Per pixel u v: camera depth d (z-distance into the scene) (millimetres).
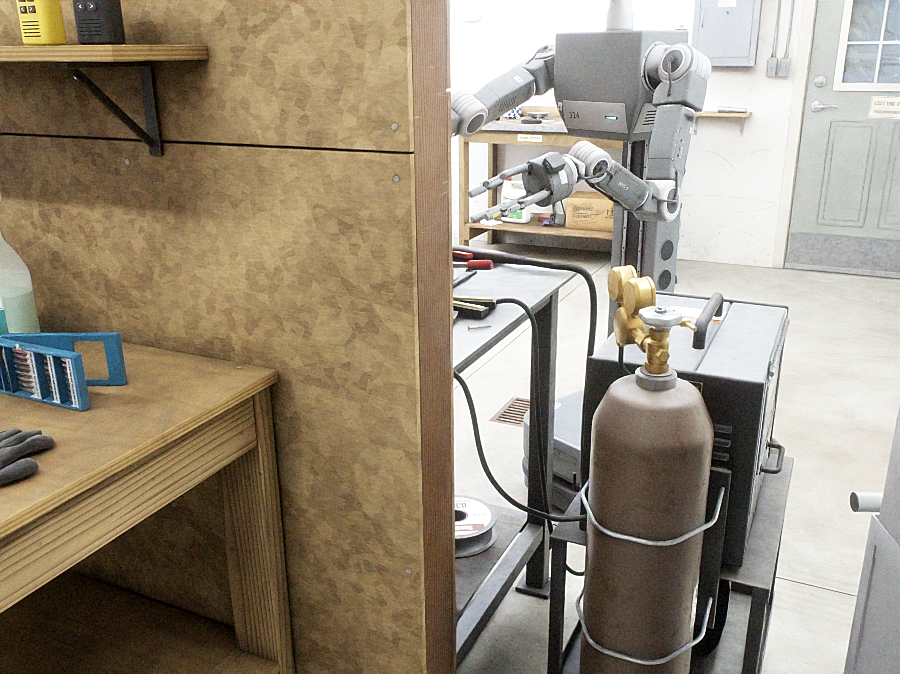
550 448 2045
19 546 870
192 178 1182
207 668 1338
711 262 5450
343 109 1043
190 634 1417
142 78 1157
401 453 1169
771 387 1487
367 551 1253
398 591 1251
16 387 1131
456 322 1575
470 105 2145
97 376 1194
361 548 1257
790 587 2173
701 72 1975
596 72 2130
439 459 1228
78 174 1276
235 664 1346
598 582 1280
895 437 1050
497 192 5968
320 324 1162
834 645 1961
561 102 2244
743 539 1374
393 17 978
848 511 2524
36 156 1304
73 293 1363
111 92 1198
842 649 1948
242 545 1303
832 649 1948
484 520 2012
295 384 1215
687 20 5090
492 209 1686
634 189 1855
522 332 4145
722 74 5096
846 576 2216
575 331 4149
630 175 1821
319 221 1110
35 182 1322
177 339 1291
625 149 2365
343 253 1109
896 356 3776
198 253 1219
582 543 1489
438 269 1139
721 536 1358
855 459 2841
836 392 3390
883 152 4853
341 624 1325
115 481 979
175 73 1139
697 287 4887
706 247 5451
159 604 1494
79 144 1256
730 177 5256
